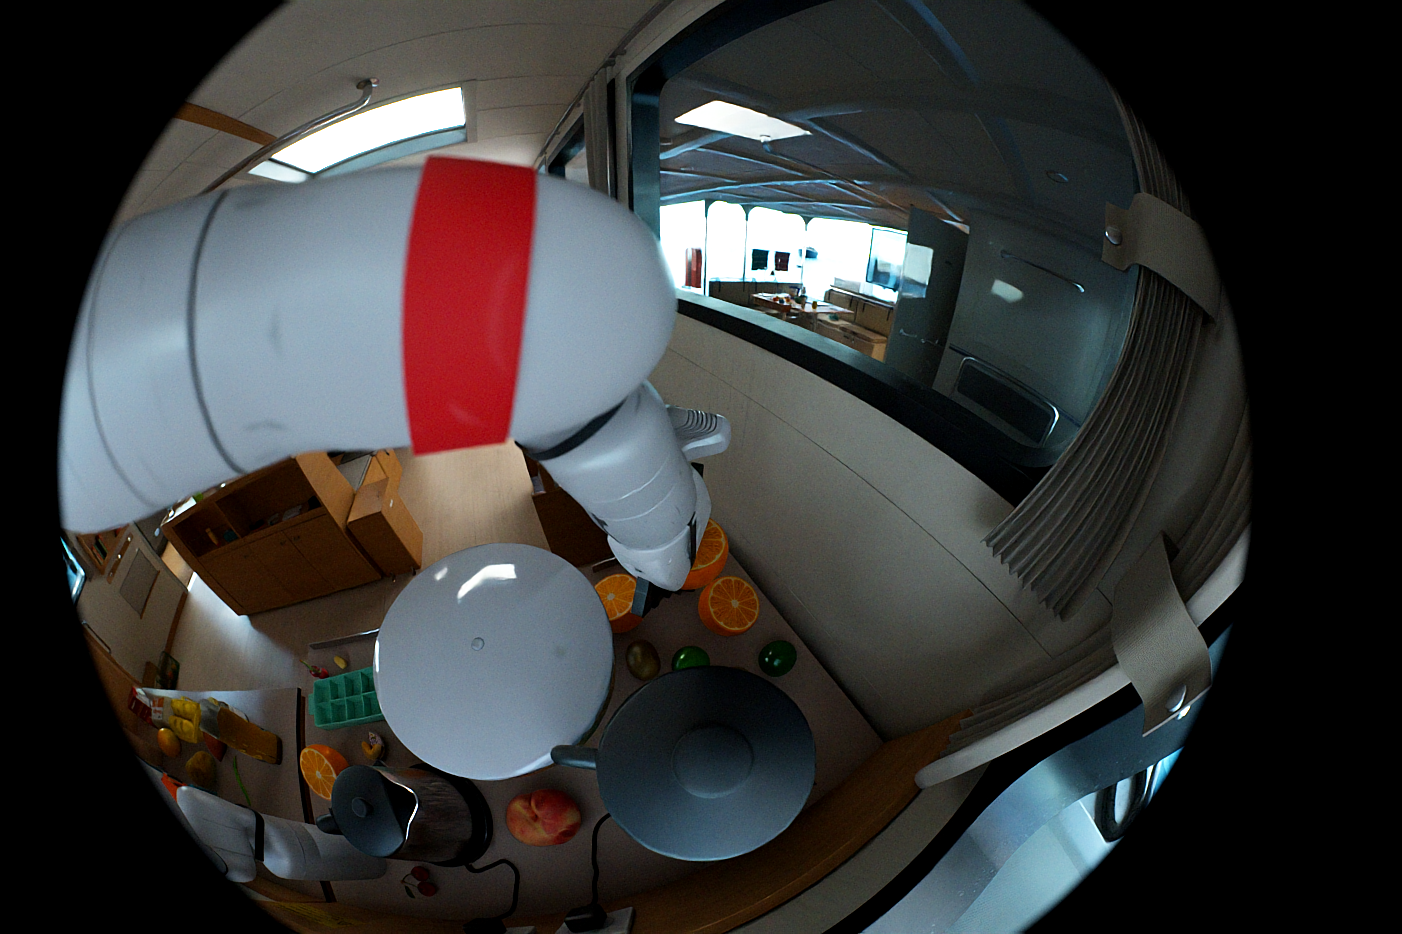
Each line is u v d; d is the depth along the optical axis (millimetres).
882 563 337
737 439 560
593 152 615
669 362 702
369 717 312
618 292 71
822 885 98
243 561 890
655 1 202
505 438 79
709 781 126
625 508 174
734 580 517
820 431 387
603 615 340
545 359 69
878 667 358
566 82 533
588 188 60
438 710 234
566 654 302
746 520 604
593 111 525
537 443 148
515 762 207
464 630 312
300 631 1097
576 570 387
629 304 74
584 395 82
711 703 176
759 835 104
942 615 260
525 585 367
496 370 62
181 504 598
